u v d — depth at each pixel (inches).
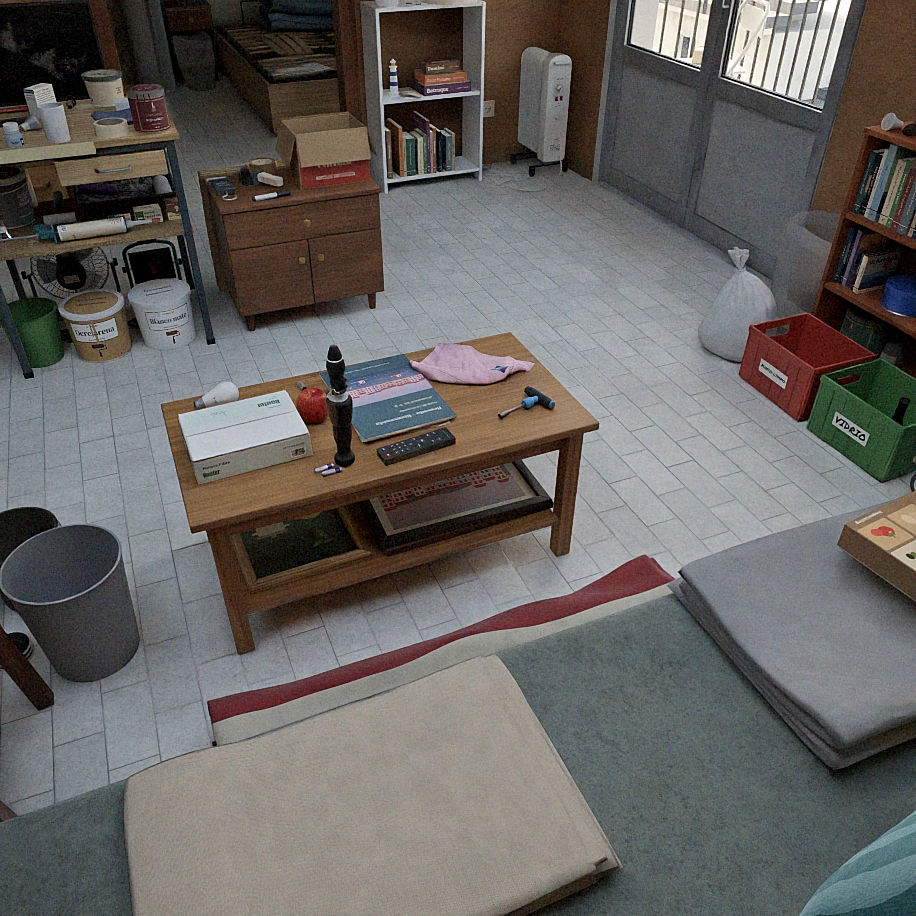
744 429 100.77
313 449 69.57
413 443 69.15
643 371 111.76
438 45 164.27
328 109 201.57
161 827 40.44
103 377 110.20
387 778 43.49
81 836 42.09
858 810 43.75
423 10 159.39
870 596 53.14
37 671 71.19
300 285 117.81
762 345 104.71
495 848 40.02
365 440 69.63
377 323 122.72
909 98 102.05
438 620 75.95
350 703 48.52
